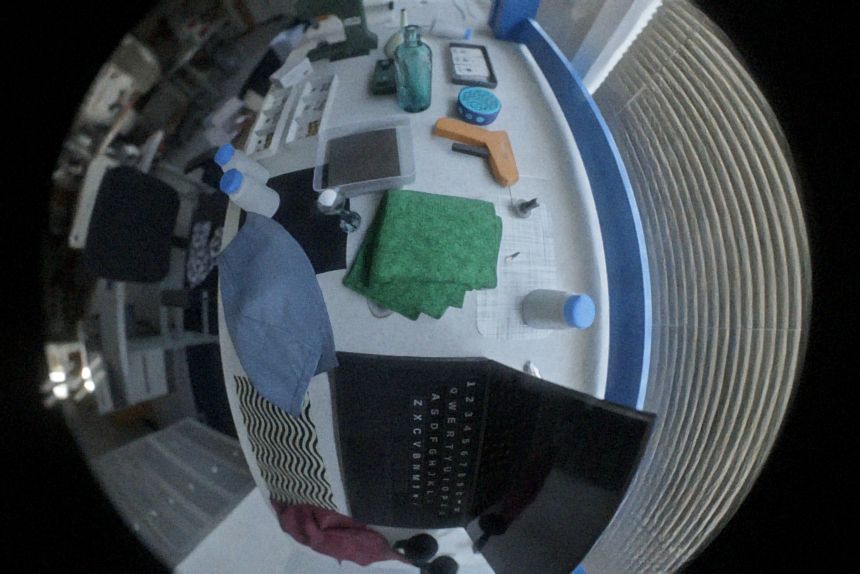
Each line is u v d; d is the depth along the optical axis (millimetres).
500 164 310
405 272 278
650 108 190
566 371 300
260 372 286
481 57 365
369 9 385
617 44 169
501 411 241
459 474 266
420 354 304
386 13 377
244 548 261
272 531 469
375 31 385
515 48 378
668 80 121
